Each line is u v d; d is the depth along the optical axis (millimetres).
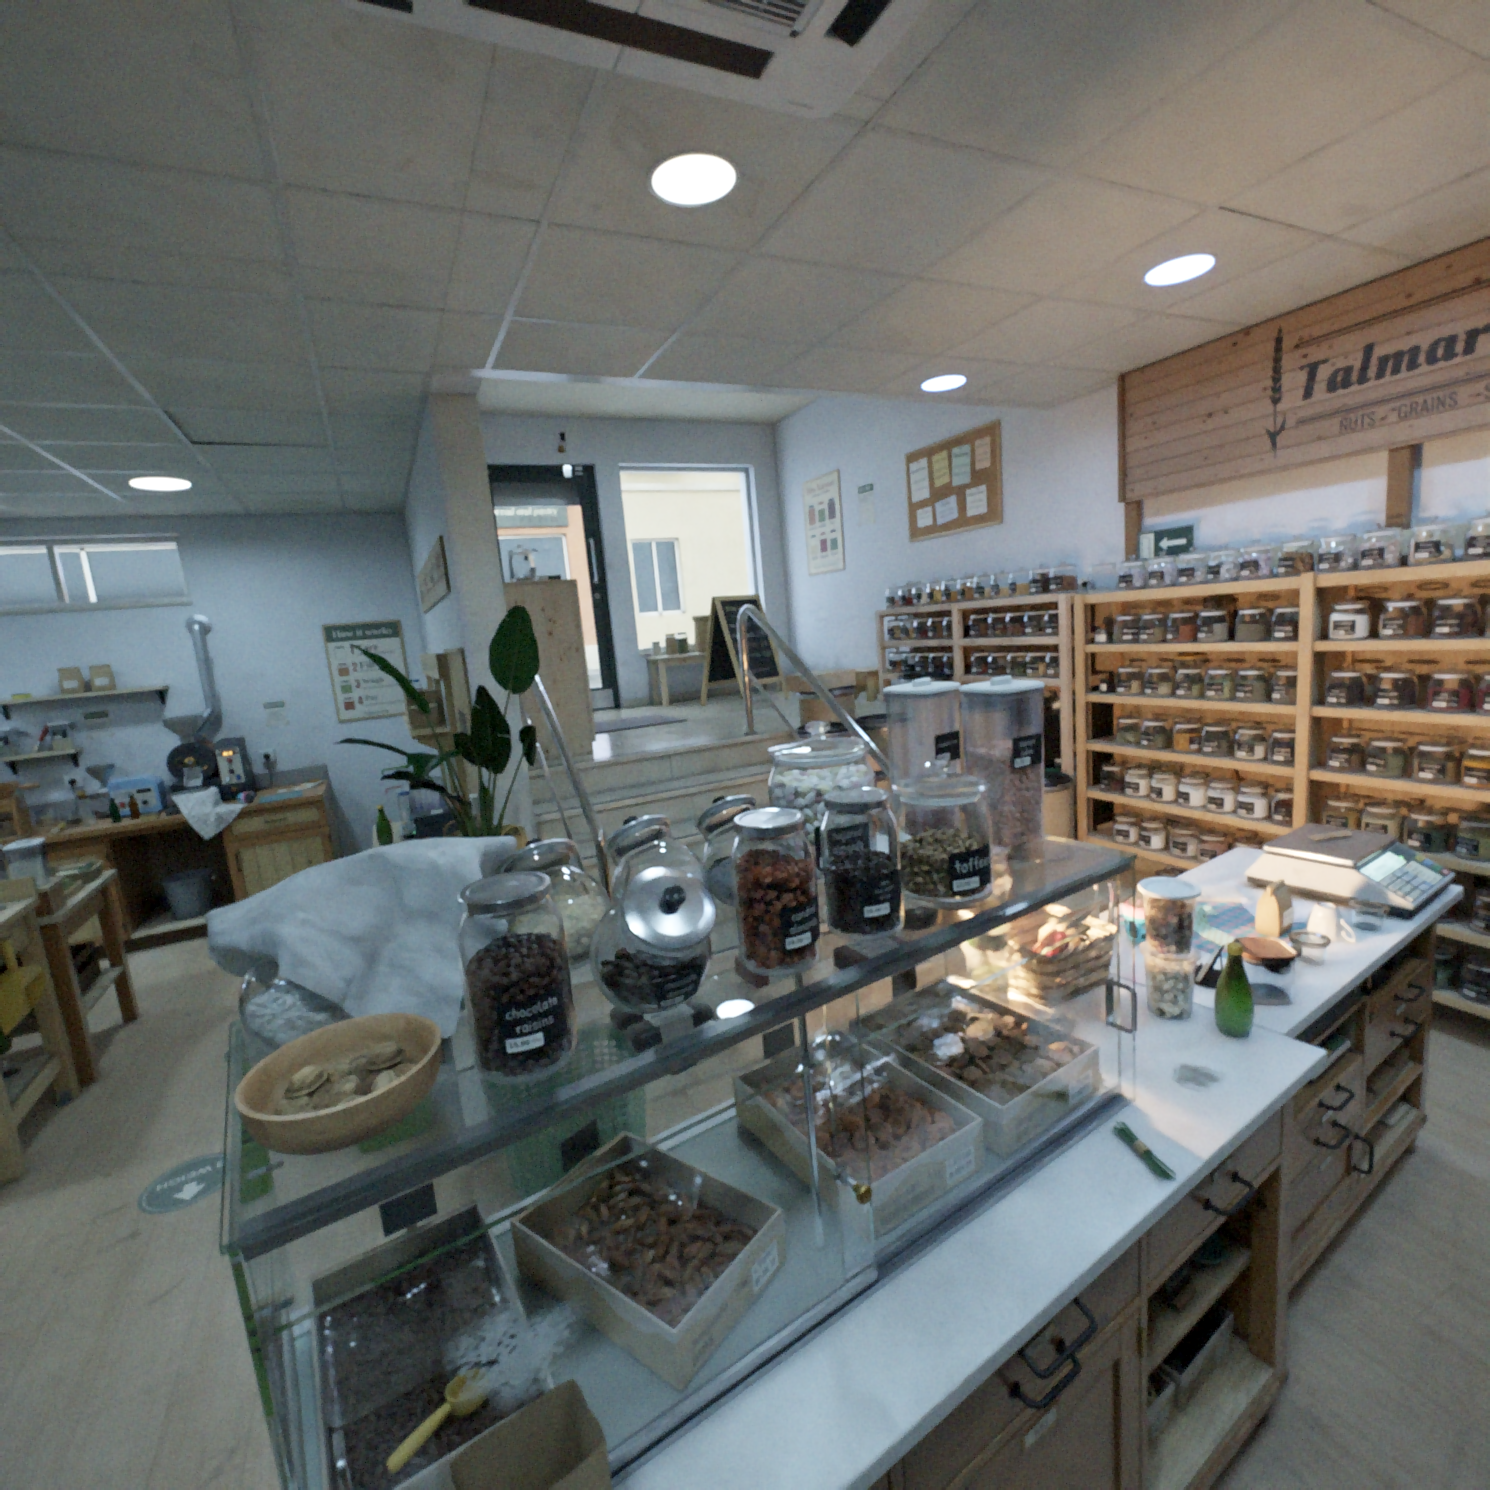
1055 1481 1106
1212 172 1986
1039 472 4433
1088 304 2816
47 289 2058
